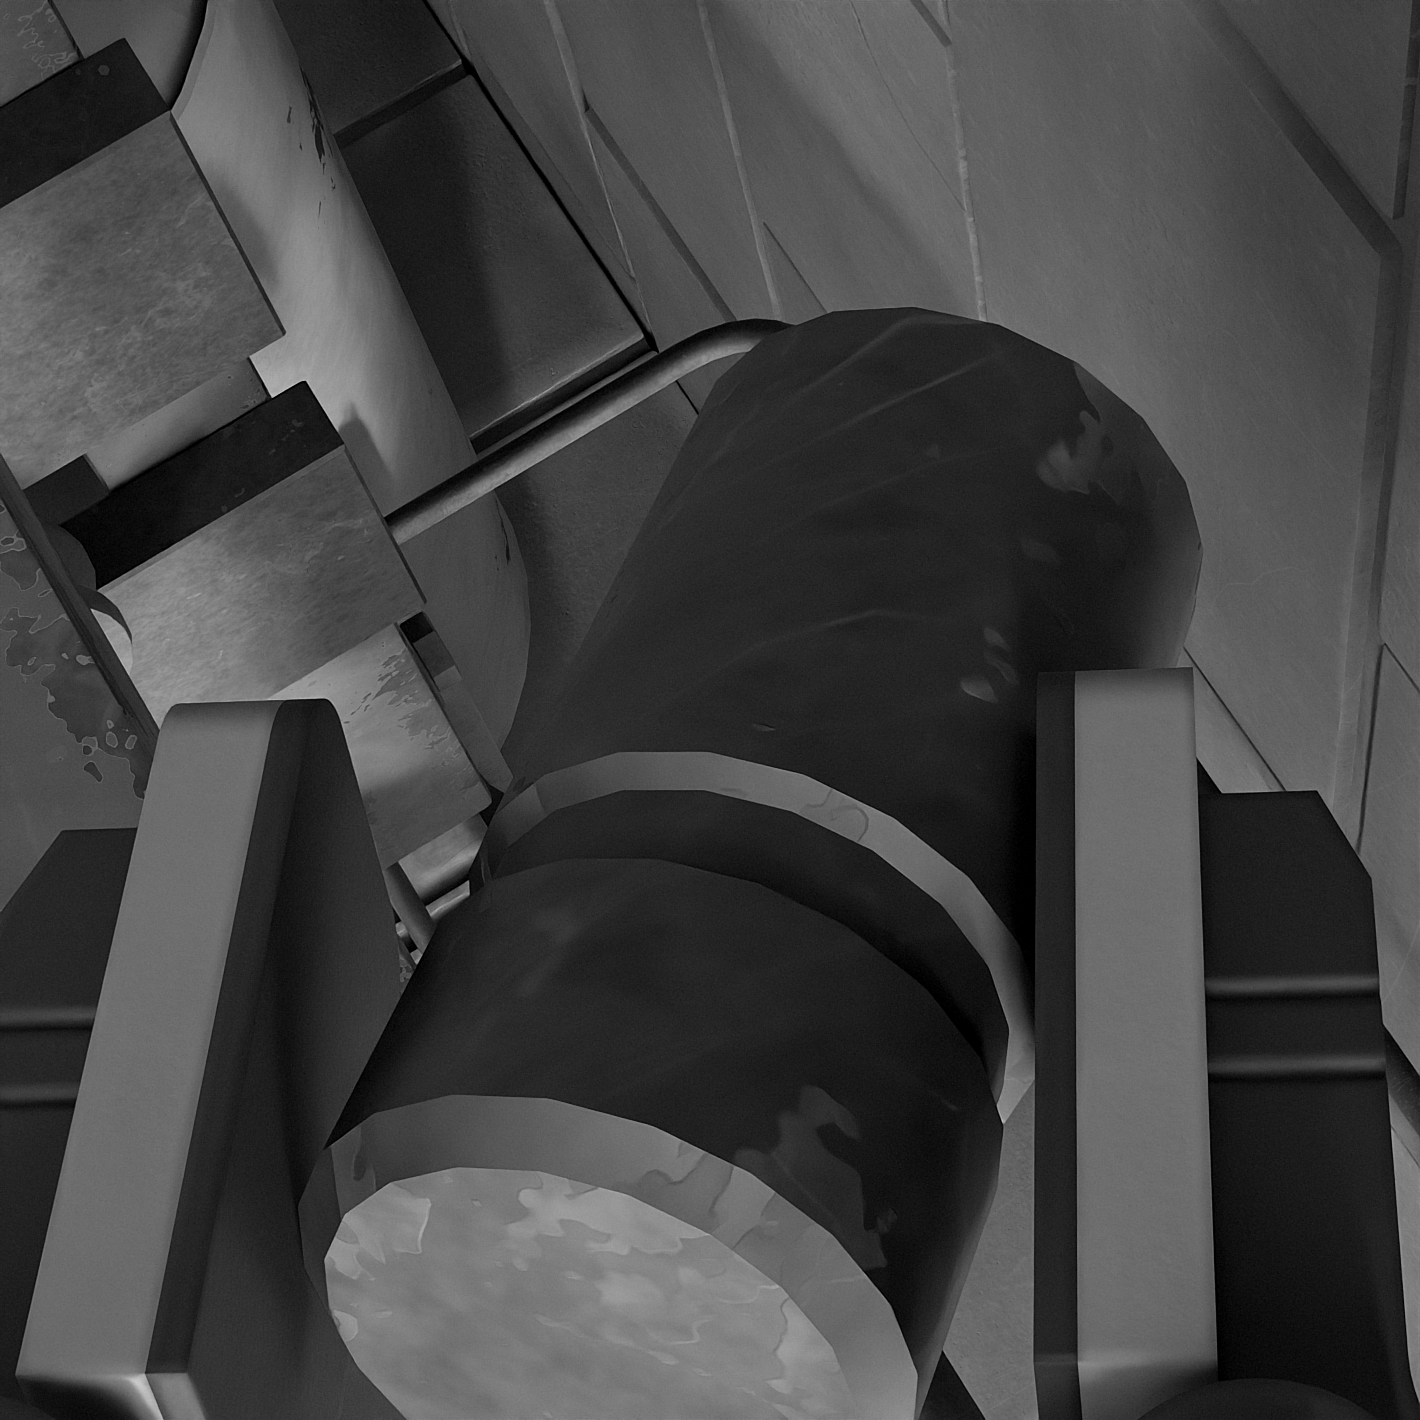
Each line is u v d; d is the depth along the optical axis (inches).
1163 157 34.55
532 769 6.50
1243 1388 5.21
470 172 79.18
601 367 77.36
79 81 26.50
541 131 75.32
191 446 31.79
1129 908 5.88
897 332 7.04
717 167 58.63
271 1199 6.01
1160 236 36.18
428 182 79.23
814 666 6.38
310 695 37.00
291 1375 6.10
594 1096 5.70
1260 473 37.69
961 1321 69.30
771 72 50.26
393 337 59.49
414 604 34.70
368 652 36.89
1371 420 33.42
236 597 32.73
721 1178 5.66
